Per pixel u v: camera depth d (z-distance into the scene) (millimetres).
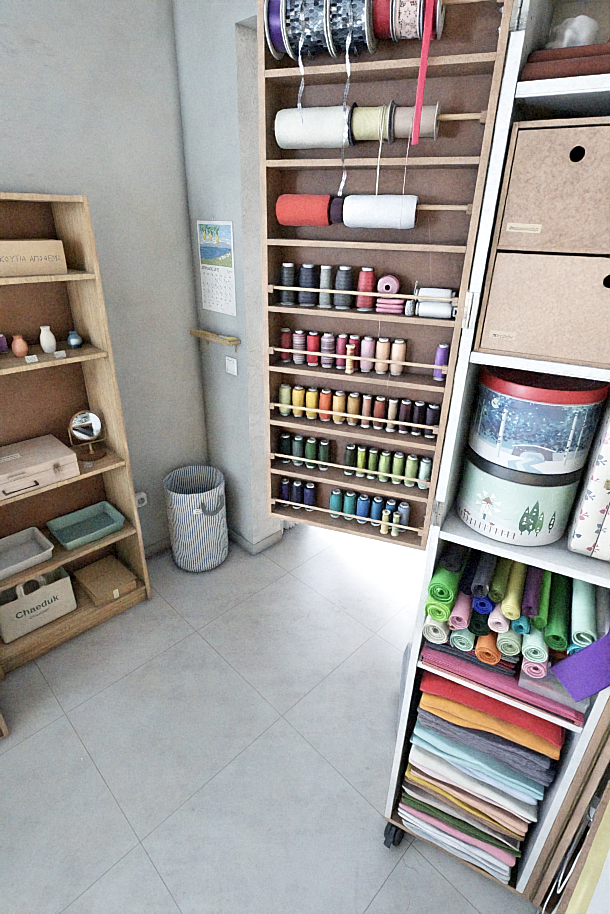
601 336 744
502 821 1246
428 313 849
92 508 2305
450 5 713
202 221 2192
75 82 1778
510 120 693
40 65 1690
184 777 1665
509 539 960
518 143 701
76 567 2411
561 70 648
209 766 1700
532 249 743
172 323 2374
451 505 1091
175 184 2164
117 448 2100
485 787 1231
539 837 1203
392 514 1072
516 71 665
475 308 805
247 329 2217
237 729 1825
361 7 678
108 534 2185
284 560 2733
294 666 2087
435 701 1187
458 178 798
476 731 1175
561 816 1143
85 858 1450
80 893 1375
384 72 734
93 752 1736
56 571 2243
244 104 1855
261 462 2573
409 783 1387
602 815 897
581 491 947
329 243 845
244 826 1534
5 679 2000
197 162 2102
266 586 2538
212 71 1878
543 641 974
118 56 1848
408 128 751
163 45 1947
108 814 1557
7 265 1583
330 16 695
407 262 877
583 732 1024
